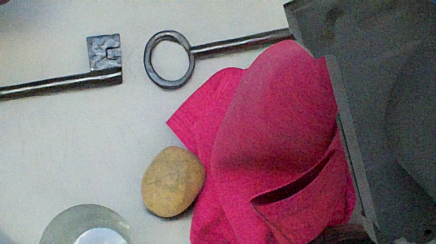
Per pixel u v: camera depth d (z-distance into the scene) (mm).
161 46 577
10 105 562
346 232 496
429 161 192
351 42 196
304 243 499
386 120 211
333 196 489
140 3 583
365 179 221
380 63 202
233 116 471
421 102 194
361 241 535
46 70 569
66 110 563
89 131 561
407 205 229
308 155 447
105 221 548
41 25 576
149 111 566
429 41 200
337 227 508
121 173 555
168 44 577
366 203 232
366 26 197
